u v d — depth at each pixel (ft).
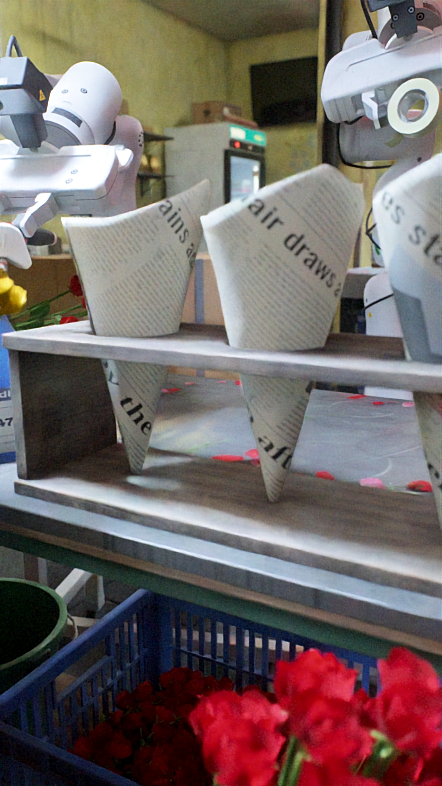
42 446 1.906
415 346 1.358
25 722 2.724
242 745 0.993
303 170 21.517
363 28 10.644
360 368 1.315
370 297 4.041
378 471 2.043
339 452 2.223
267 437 1.623
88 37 16.446
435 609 1.292
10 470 2.072
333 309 1.541
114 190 2.301
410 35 2.488
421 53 2.428
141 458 1.898
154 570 1.594
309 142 21.243
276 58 21.234
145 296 1.683
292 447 1.651
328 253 1.439
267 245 1.402
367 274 6.333
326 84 2.548
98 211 2.294
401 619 1.302
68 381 1.970
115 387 1.808
